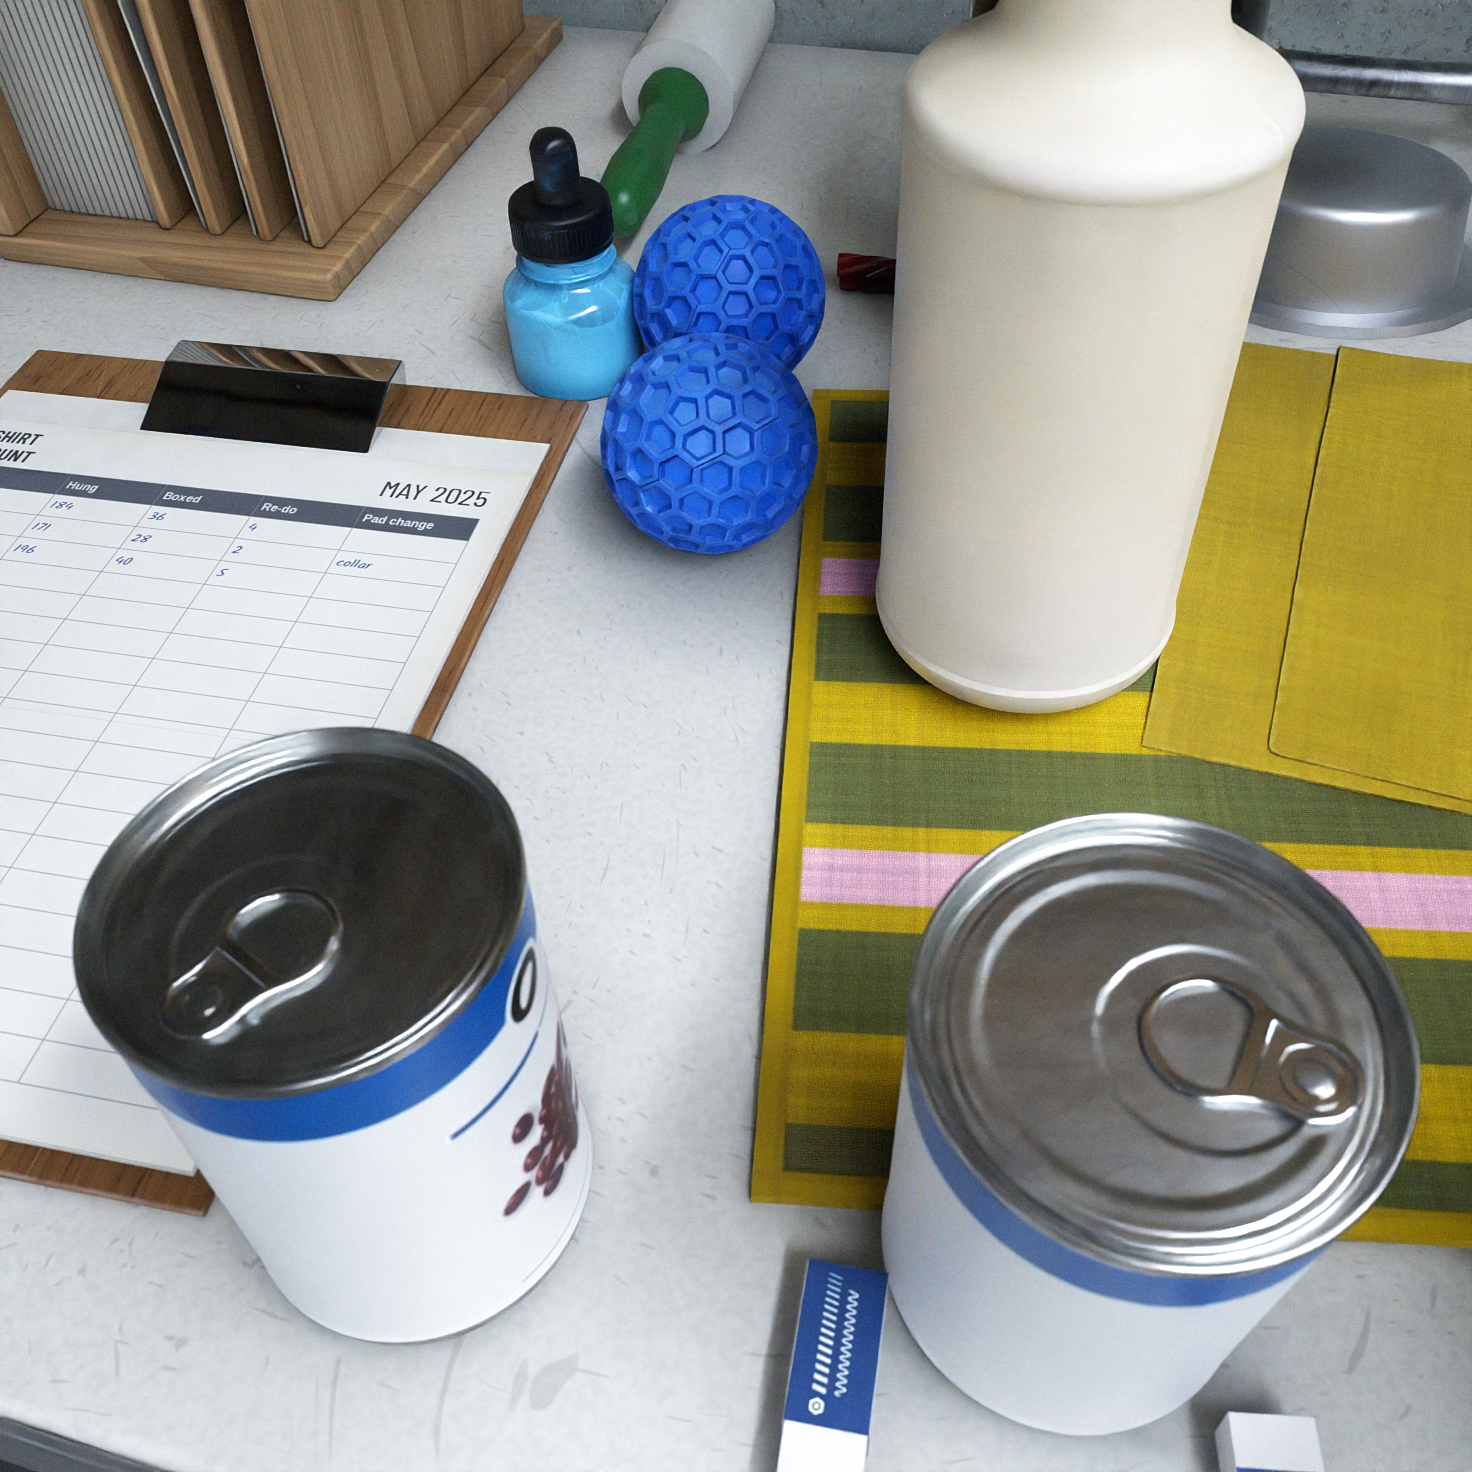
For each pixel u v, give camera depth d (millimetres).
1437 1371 292
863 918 367
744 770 408
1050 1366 248
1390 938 358
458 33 672
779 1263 311
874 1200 316
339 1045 227
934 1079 219
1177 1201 205
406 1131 239
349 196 606
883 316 567
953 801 393
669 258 487
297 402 521
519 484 494
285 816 260
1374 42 679
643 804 401
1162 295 306
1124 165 285
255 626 450
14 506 496
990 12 317
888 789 396
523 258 510
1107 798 391
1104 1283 208
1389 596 438
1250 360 534
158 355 566
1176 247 298
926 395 347
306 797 263
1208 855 241
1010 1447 285
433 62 654
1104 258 298
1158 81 288
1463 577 443
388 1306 284
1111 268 300
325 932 243
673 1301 307
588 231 494
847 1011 349
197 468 507
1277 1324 299
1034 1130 213
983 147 294
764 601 456
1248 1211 204
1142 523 355
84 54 563
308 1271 275
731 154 665
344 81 586
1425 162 548
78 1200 327
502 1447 288
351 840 256
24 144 604
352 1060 225
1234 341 332
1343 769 392
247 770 268
